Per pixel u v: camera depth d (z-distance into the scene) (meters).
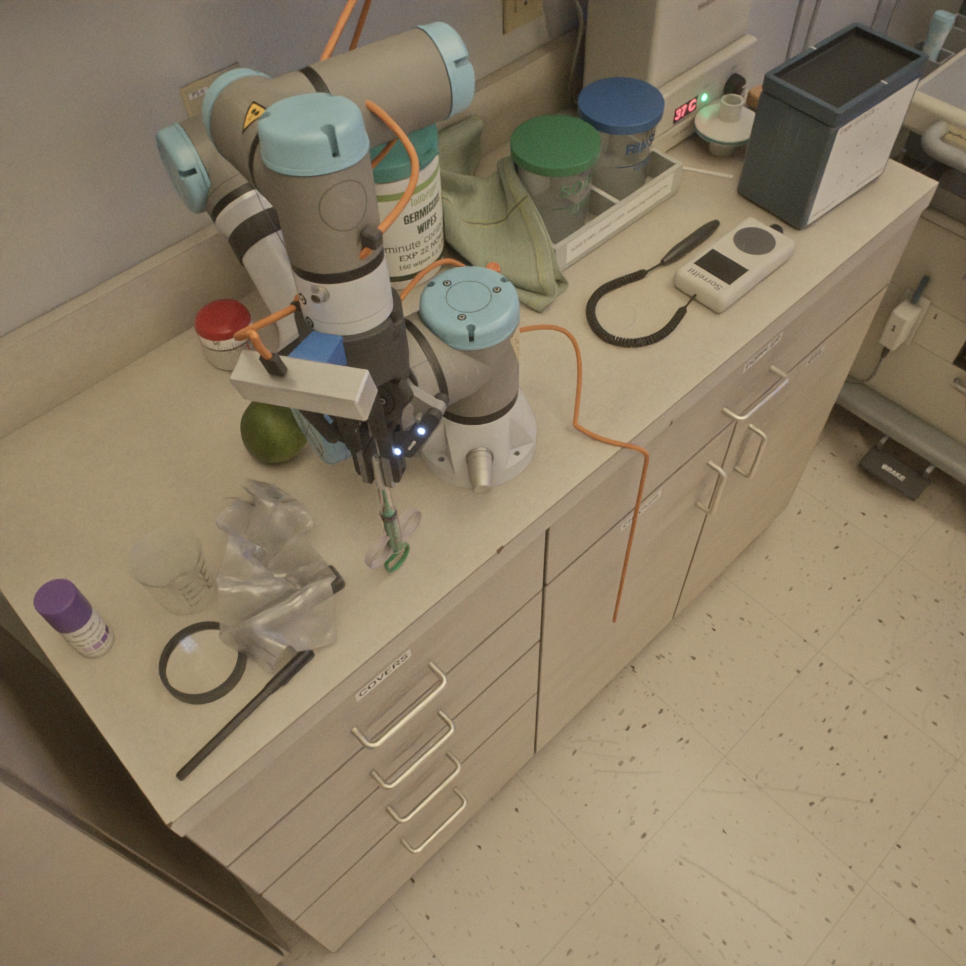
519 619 1.046
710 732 1.669
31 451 0.945
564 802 1.598
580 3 1.222
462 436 0.863
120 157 0.883
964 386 1.728
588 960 1.450
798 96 1.019
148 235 0.959
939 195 1.562
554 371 1.000
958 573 1.857
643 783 1.615
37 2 0.750
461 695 1.062
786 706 1.696
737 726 1.674
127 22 0.811
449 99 0.621
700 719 1.684
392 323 0.601
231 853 0.854
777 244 1.078
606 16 1.126
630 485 1.041
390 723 0.952
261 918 1.432
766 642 1.773
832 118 1.001
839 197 1.138
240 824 0.828
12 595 0.844
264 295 0.766
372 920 1.490
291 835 0.939
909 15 2.018
